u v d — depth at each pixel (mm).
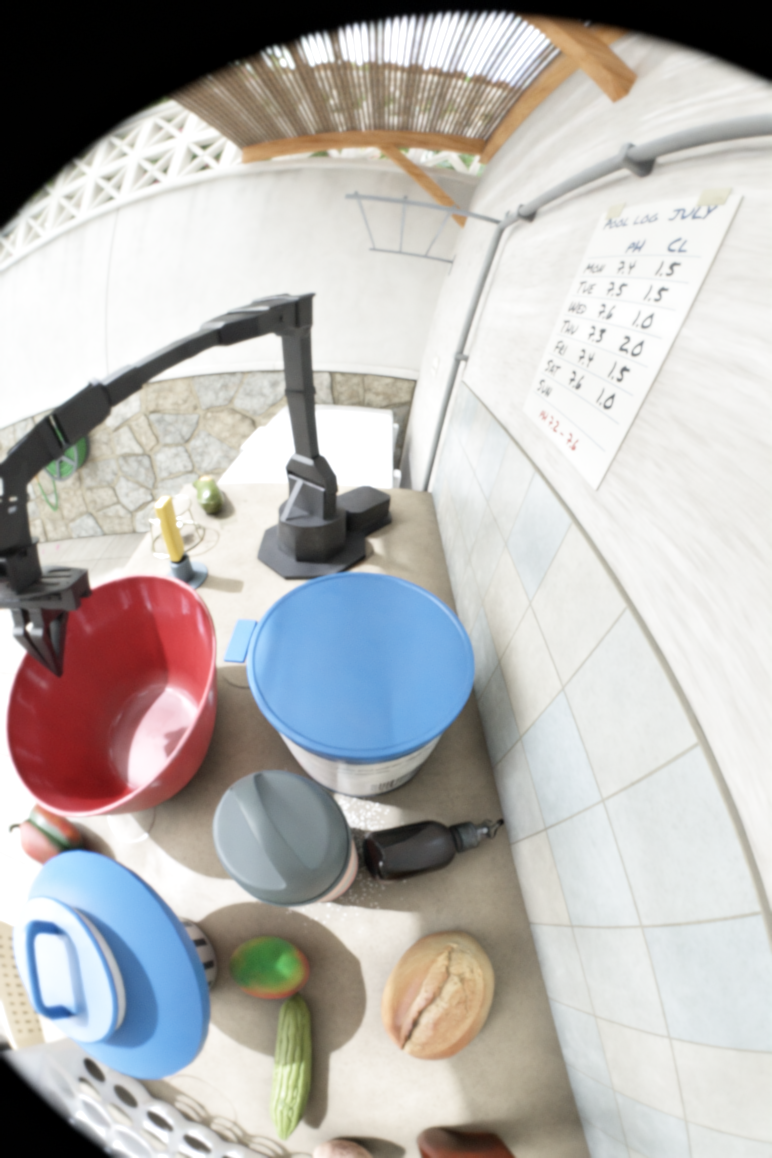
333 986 226
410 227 828
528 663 357
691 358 154
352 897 297
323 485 509
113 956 77
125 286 493
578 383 269
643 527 217
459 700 296
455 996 202
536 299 333
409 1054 173
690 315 143
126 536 1538
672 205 104
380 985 241
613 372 223
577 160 165
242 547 564
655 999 143
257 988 161
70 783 187
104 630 284
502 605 422
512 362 412
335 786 334
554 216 254
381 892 310
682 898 153
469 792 414
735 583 154
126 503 1397
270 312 217
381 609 338
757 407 123
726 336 125
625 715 222
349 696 270
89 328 535
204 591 478
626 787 215
